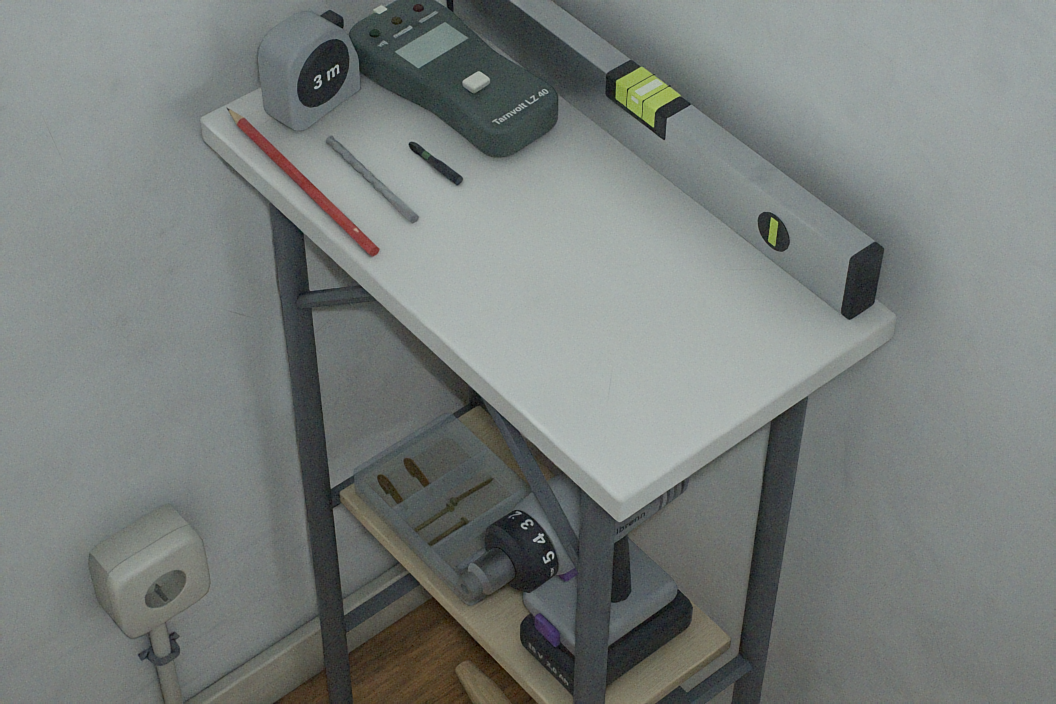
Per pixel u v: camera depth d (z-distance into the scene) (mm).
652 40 1379
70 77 1343
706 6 1313
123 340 1528
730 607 1687
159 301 1529
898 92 1206
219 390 1639
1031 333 1217
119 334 1522
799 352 1254
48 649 1691
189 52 1400
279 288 1614
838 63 1236
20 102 1327
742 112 1338
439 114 1389
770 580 1497
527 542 1379
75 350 1500
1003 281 1214
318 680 1969
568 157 1372
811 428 1458
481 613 1585
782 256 1295
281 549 1832
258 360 1650
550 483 1413
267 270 1591
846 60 1229
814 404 1439
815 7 1228
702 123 1320
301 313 1500
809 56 1255
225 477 1713
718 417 1219
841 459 1446
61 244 1427
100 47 1345
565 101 1410
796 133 1303
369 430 1813
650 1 1359
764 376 1241
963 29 1136
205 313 1572
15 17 1284
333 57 1366
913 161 1226
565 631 1489
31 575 1620
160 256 1501
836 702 1623
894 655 1519
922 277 1273
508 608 1589
